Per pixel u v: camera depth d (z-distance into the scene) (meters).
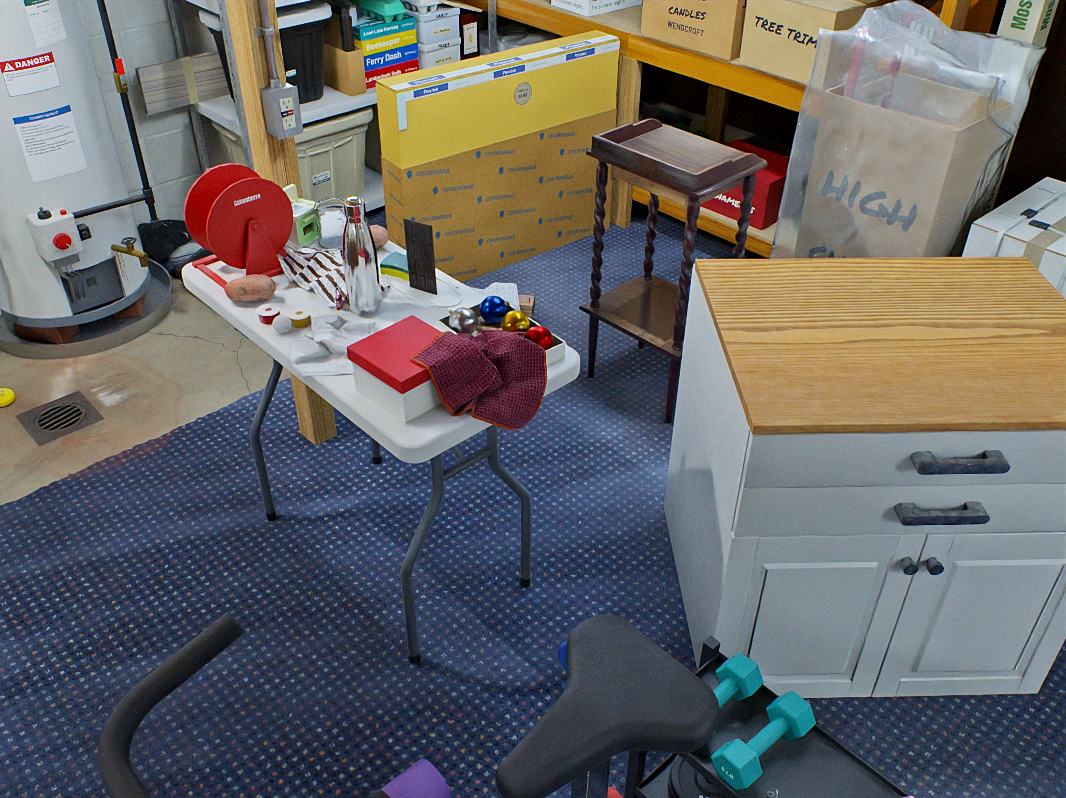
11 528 2.582
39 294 3.140
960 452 1.751
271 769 2.020
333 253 2.278
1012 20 2.762
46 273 3.101
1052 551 1.912
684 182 2.496
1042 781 2.015
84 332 3.354
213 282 2.178
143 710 0.936
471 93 3.271
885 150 2.641
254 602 2.383
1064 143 3.819
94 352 3.253
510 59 3.348
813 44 3.028
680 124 3.843
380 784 1.995
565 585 2.438
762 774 1.695
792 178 3.579
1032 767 2.040
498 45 4.272
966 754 2.064
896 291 2.081
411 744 2.070
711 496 2.051
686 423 2.320
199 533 2.573
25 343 3.296
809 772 1.699
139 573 2.457
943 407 1.747
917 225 2.661
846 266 2.168
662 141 2.765
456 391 1.791
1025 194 2.738
